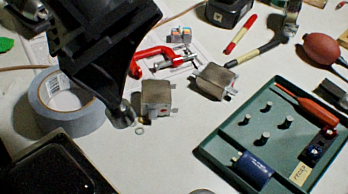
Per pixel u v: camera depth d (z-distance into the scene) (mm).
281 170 485
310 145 504
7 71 572
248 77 606
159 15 304
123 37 303
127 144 497
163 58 622
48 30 334
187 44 652
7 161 402
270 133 526
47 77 508
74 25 295
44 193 326
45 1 280
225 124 526
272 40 680
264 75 613
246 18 722
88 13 288
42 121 476
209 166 483
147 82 538
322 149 501
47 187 330
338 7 765
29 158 350
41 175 338
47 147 360
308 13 752
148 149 494
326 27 723
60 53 290
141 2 290
